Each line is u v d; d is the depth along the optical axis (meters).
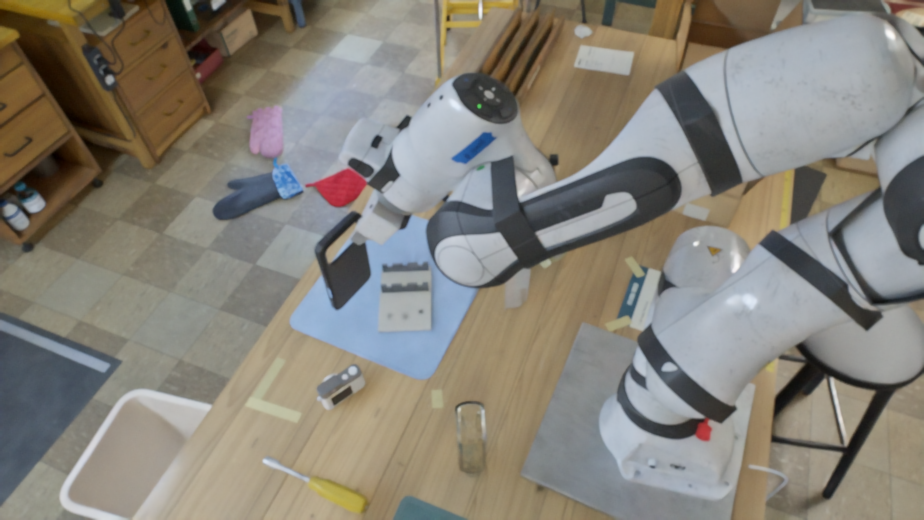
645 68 1.640
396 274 1.202
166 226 2.527
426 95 3.055
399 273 1.204
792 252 0.584
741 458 0.947
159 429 1.627
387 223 0.721
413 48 3.322
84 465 1.394
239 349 2.150
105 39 2.337
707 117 0.466
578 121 1.505
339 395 1.024
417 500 0.937
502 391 1.051
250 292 2.306
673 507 0.912
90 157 2.571
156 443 1.632
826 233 0.561
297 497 0.945
